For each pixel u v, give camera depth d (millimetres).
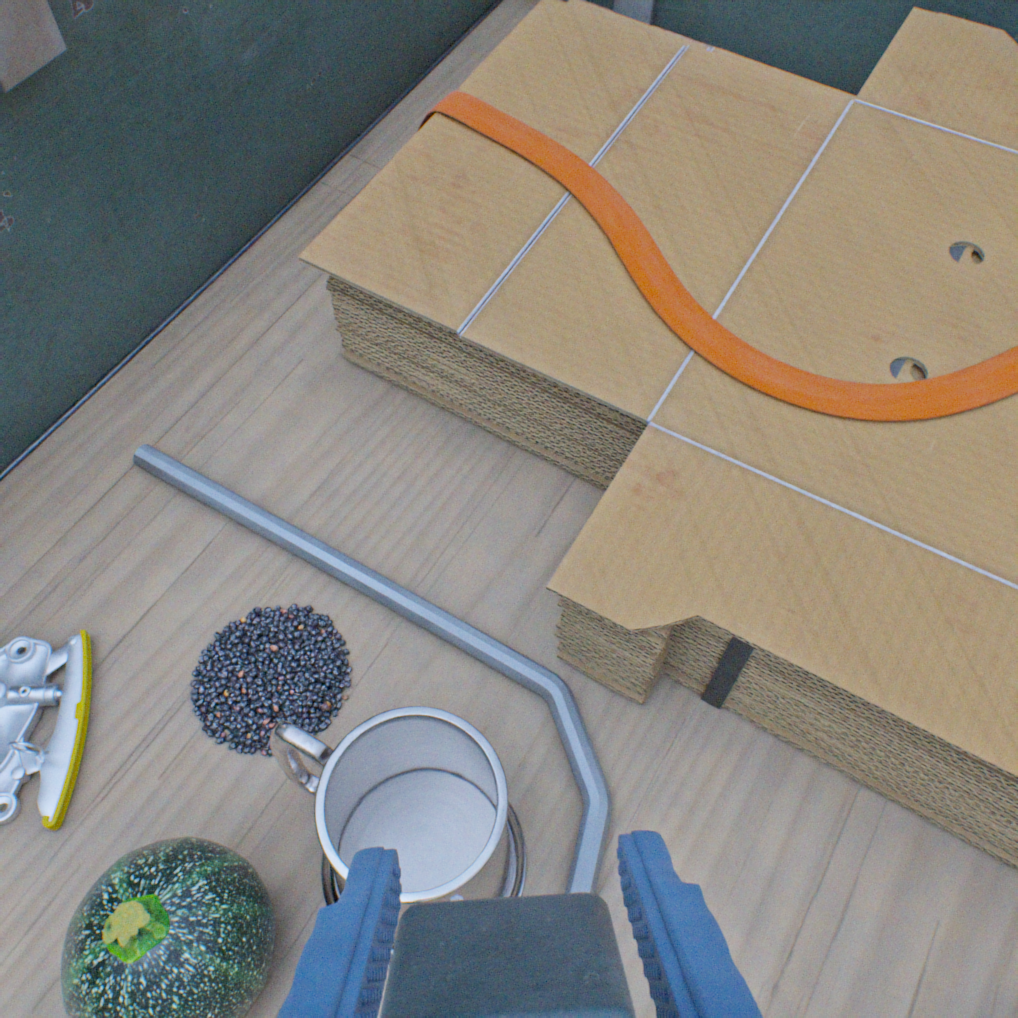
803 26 876
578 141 701
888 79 737
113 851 551
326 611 627
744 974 523
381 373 715
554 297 624
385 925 234
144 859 473
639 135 704
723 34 920
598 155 695
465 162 688
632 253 639
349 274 631
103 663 608
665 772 577
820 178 682
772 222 661
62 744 571
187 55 651
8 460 676
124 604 629
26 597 631
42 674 600
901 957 529
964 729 481
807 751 575
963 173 685
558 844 555
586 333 608
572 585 518
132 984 438
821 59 889
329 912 226
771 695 553
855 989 521
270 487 676
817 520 540
